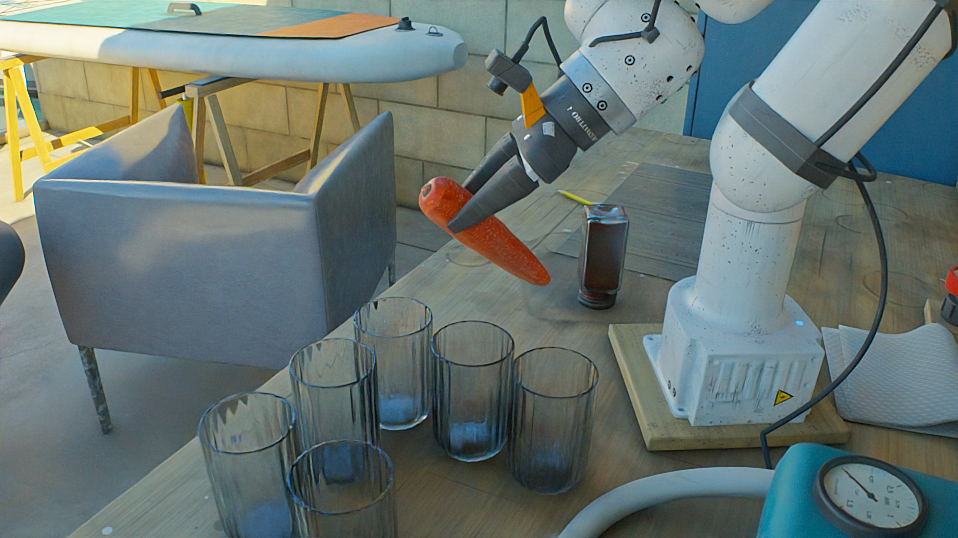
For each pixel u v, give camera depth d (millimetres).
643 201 1104
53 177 1565
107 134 4098
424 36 2295
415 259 2826
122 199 1507
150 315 1627
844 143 434
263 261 1518
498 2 2680
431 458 596
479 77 2845
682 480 530
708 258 614
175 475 566
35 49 2726
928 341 718
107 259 1572
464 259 921
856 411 645
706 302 625
